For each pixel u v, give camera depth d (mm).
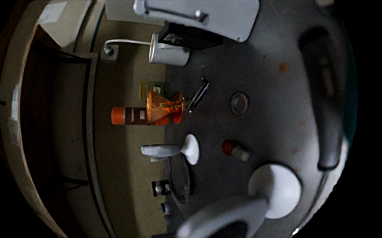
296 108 78
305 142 64
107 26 488
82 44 442
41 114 292
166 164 471
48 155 296
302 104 73
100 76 462
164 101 340
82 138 407
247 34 129
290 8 70
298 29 69
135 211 426
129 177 451
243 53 144
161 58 288
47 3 350
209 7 102
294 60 80
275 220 57
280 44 92
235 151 129
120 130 468
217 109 195
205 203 190
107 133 448
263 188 81
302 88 73
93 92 433
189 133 289
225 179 155
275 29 95
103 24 482
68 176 350
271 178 81
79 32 432
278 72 98
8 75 240
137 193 449
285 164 78
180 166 328
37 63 254
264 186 82
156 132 517
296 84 79
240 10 108
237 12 109
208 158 206
